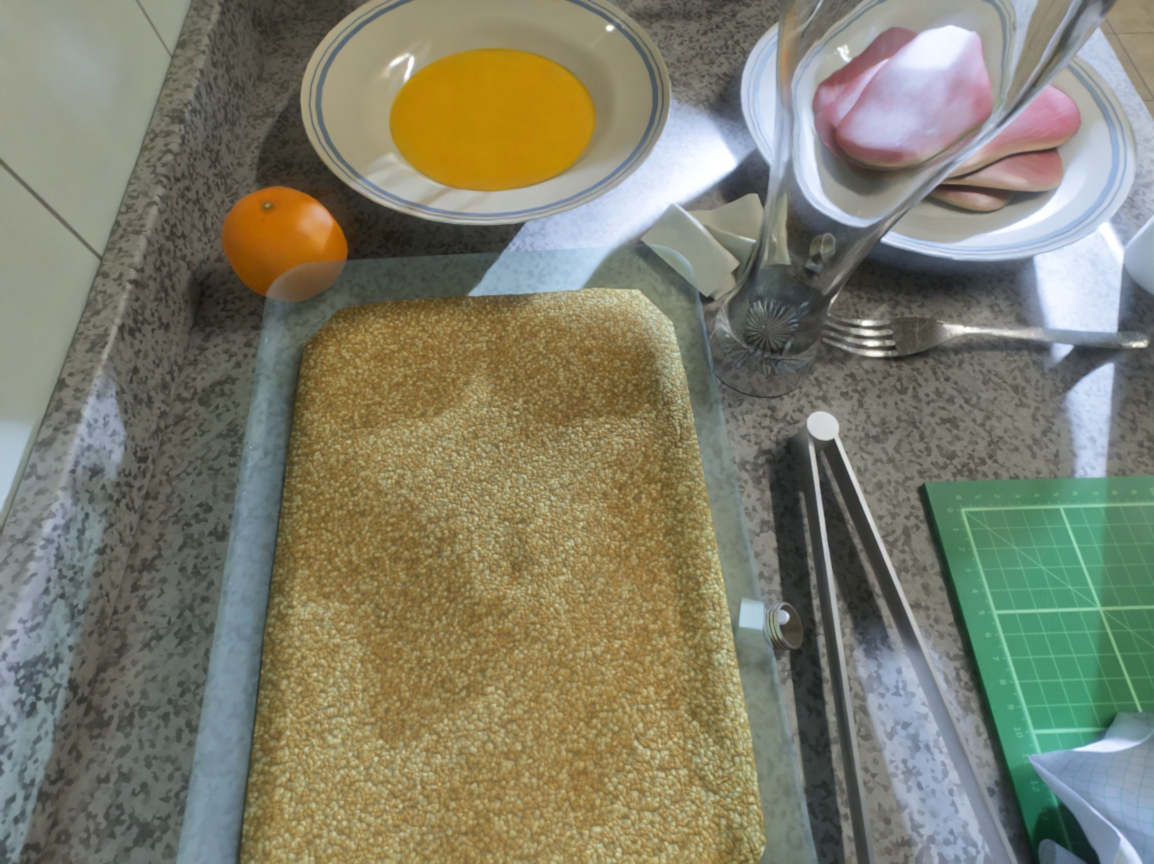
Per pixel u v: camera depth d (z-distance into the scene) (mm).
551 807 238
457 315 329
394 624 268
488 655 259
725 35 469
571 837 235
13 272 260
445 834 230
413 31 413
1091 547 306
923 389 345
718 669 259
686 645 263
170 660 275
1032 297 374
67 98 291
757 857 231
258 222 314
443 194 353
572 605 268
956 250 360
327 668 256
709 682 259
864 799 245
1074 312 370
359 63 396
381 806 234
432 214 339
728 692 256
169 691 270
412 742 245
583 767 245
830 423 309
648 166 411
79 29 301
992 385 347
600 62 409
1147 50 1916
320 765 240
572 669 257
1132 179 384
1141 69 1878
